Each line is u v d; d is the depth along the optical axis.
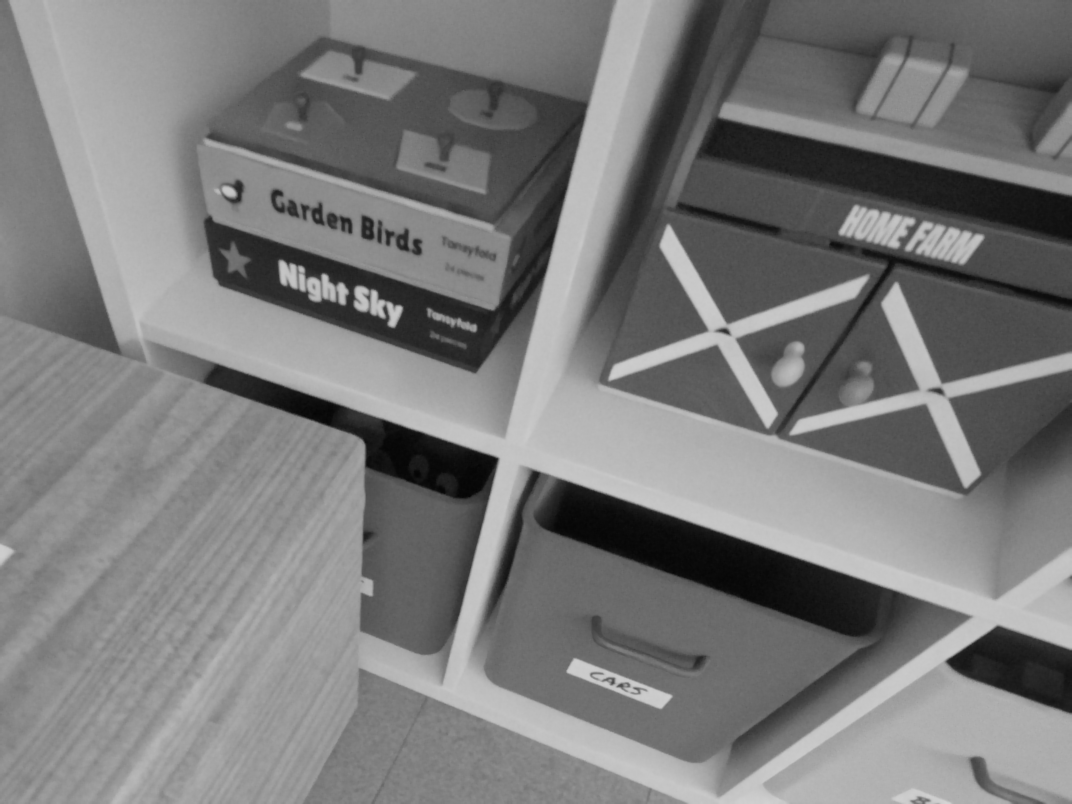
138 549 0.447
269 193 0.496
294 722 0.622
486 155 0.468
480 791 0.807
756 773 0.701
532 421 0.490
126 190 0.500
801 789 0.732
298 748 0.674
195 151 0.547
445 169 0.459
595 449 0.500
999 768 0.583
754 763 0.712
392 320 0.530
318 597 0.538
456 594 0.744
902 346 0.413
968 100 0.423
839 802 0.722
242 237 0.534
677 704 0.704
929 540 0.463
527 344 0.553
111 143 0.473
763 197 0.391
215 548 0.448
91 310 0.832
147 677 0.404
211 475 0.477
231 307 0.572
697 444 0.503
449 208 0.451
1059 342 0.381
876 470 0.486
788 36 0.457
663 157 0.565
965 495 0.467
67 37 0.414
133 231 0.522
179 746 0.412
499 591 0.854
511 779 0.814
